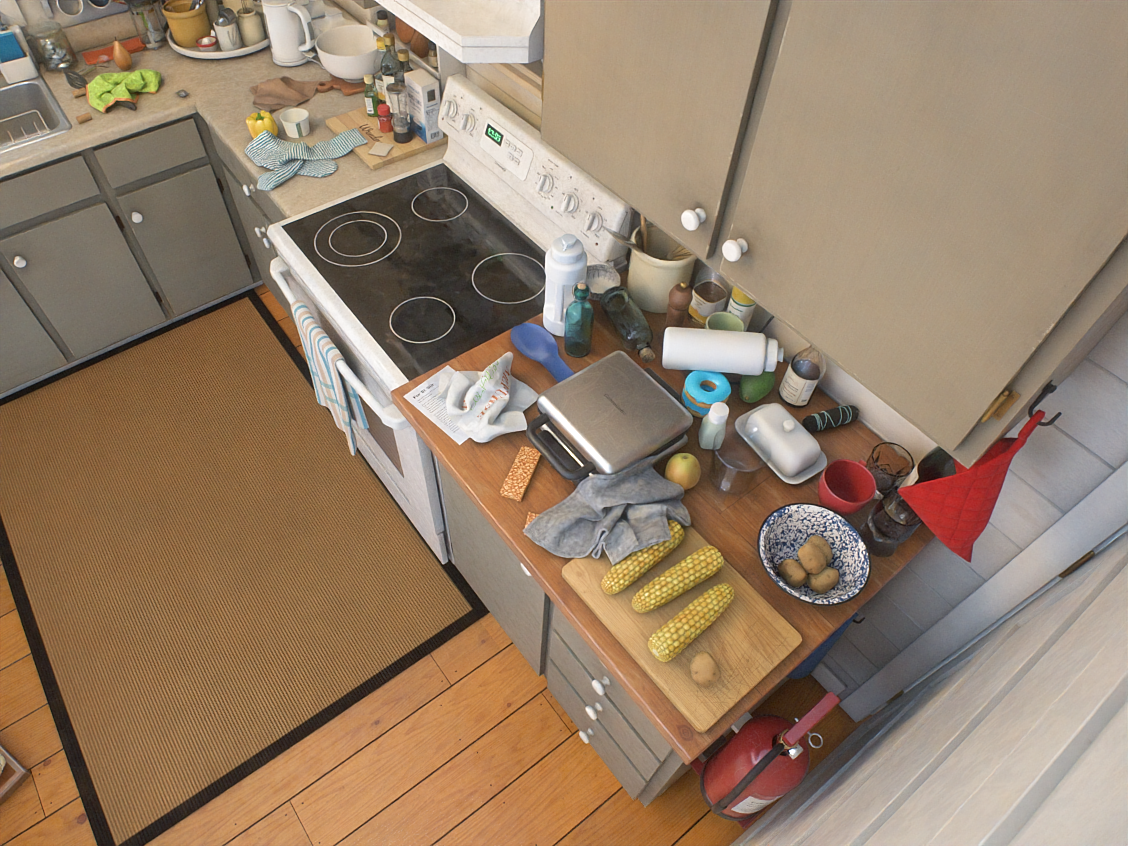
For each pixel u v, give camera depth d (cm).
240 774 193.9
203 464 255.1
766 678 119.3
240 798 190.7
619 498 130.6
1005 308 82.7
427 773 196.8
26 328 250.9
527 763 199.4
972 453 98.4
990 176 76.9
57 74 245.9
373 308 177.5
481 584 206.7
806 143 94.2
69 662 210.2
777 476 144.1
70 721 199.9
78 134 222.7
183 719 202.0
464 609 226.0
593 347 163.8
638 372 145.3
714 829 190.6
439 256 190.1
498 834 188.2
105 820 185.1
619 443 134.5
